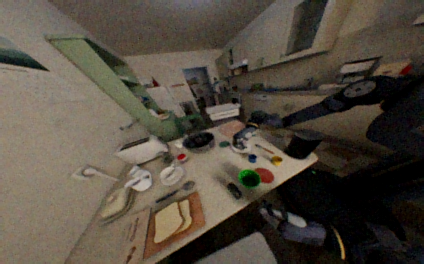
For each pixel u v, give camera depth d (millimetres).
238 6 1383
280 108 1689
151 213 368
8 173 287
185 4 1189
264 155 537
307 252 568
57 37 655
